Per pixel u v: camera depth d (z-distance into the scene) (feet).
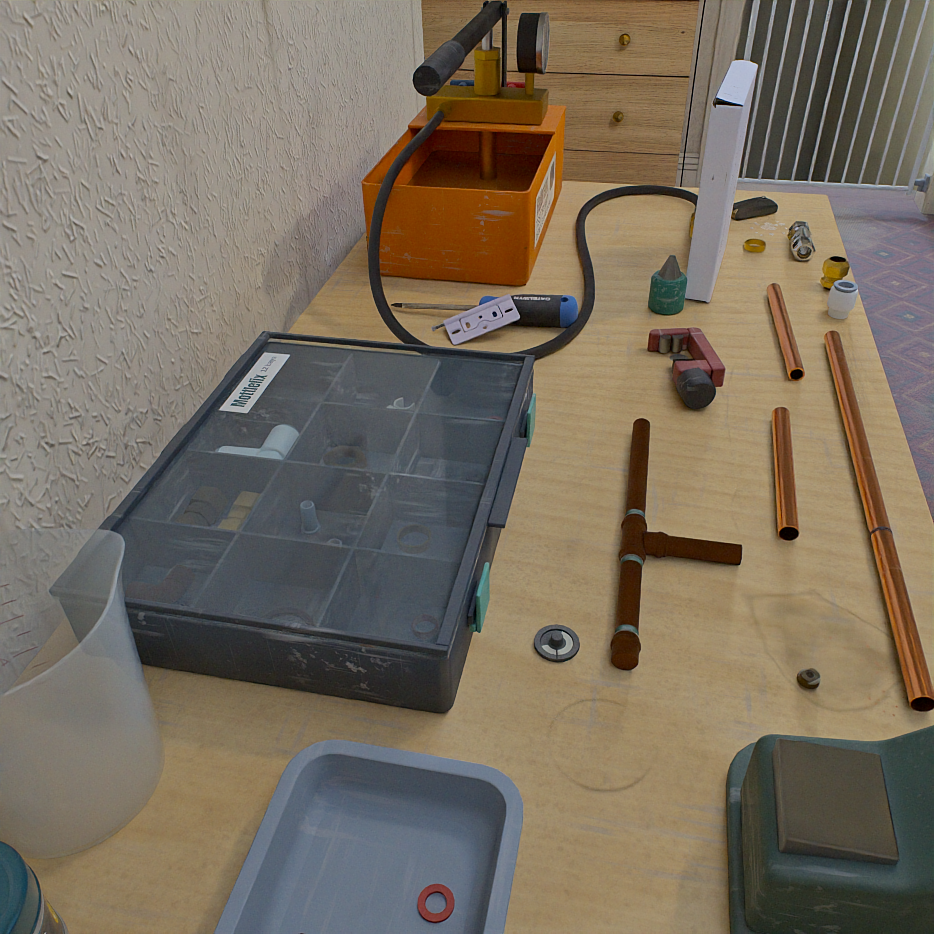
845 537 2.106
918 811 1.243
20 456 1.891
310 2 3.118
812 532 2.123
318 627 1.632
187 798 1.580
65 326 1.989
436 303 3.142
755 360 2.781
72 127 1.936
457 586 1.711
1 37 1.703
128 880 1.461
